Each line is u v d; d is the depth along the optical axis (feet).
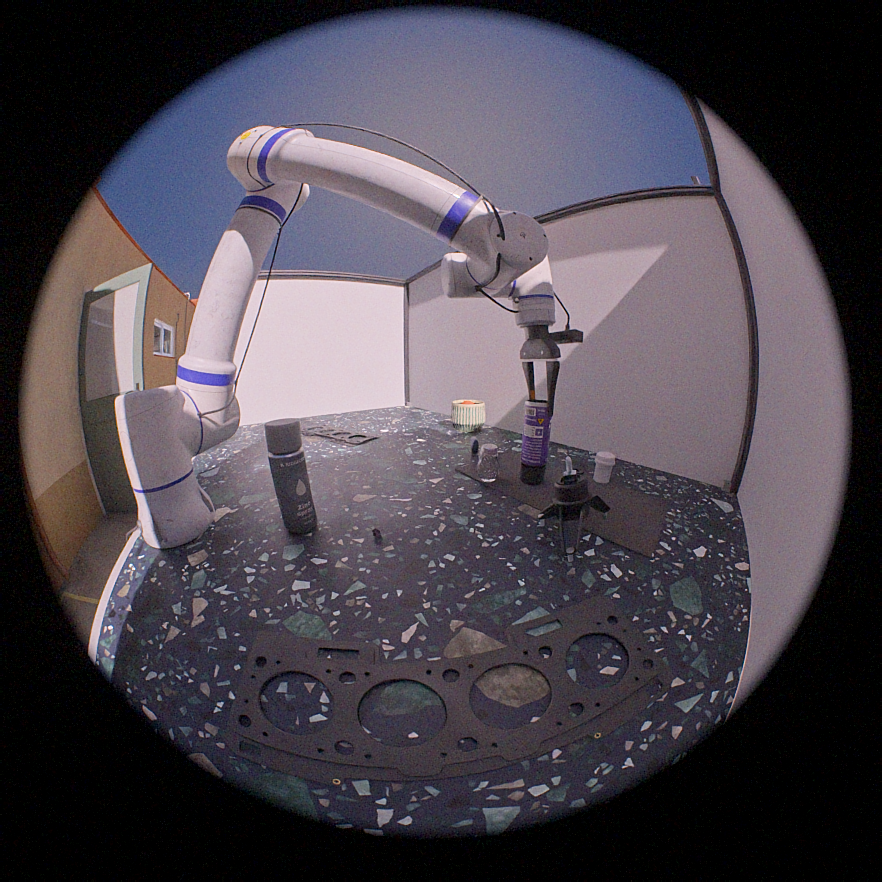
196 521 1.024
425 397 5.474
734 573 0.483
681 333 1.550
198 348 1.197
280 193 1.111
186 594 0.592
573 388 2.723
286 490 1.200
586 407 2.611
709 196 0.645
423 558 1.153
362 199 0.969
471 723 0.344
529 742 0.243
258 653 0.477
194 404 1.205
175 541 0.849
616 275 1.976
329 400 5.075
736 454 1.161
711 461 1.408
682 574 0.694
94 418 2.322
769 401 0.649
